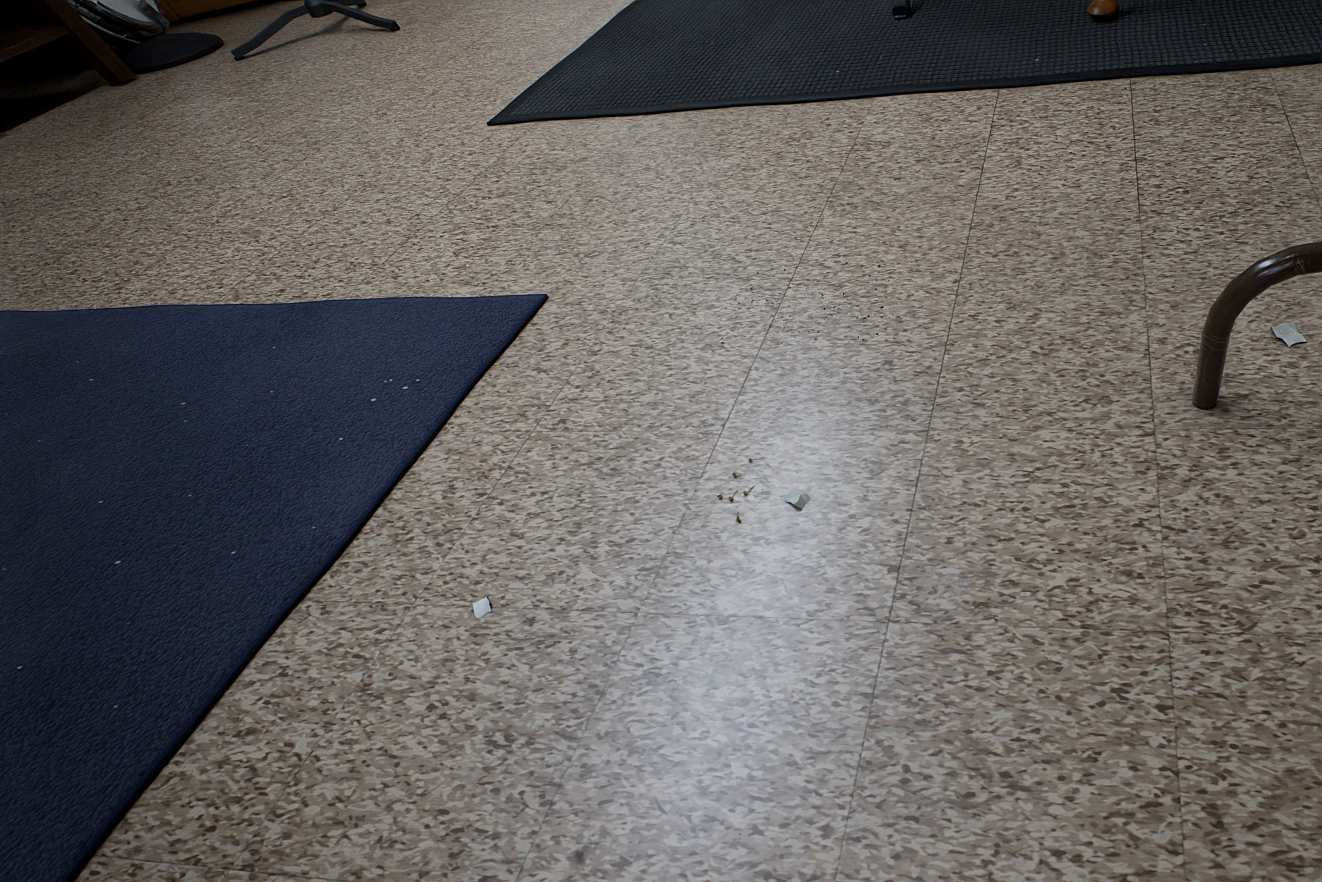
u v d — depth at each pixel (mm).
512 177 1268
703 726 564
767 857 496
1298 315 803
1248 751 507
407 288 1056
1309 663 544
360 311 1016
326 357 949
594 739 567
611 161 1266
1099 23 1424
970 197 1051
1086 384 768
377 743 584
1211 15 1387
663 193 1165
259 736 600
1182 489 664
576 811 531
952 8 1575
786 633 610
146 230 1289
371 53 1853
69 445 883
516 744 571
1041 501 672
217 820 556
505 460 790
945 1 1611
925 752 532
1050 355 805
